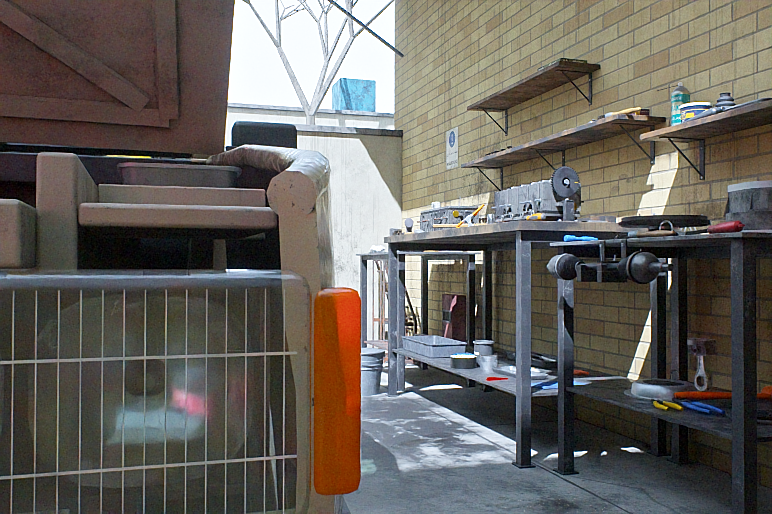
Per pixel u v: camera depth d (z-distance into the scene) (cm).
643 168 304.7
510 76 417.8
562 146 351.0
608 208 327.7
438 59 522.4
